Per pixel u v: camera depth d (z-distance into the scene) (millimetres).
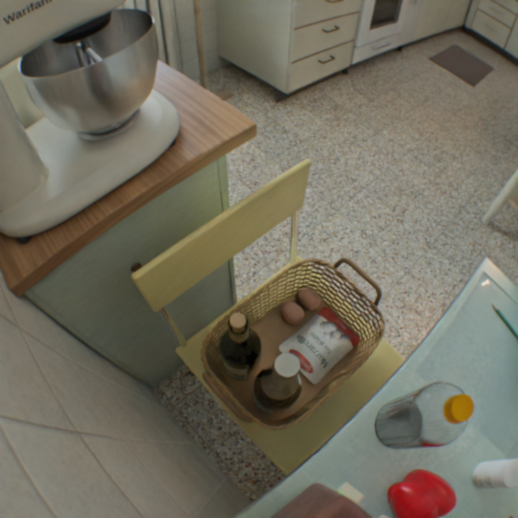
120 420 515
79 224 472
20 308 427
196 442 1105
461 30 2788
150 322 839
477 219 1570
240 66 1959
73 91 373
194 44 1859
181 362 1202
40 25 294
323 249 1476
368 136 1819
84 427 348
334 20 1588
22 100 533
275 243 1487
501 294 552
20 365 302
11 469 160
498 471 347
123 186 504
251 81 2046
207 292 949
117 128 510
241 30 1731
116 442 409
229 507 652
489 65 2422
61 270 508
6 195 424
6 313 359
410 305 1355
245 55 1857
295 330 828
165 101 553
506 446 418
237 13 1654
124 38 493
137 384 979
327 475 422
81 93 379
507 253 1477
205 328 835
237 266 1435
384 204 1595
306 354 763
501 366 488
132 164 488
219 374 740
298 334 794
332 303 867
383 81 2105
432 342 515
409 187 1651
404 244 1492
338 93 2005
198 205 656
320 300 865
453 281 1405
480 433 436
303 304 831
